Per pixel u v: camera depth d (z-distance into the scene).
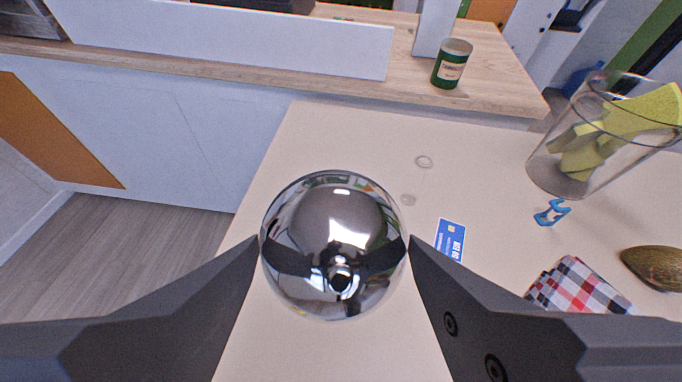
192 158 1.112
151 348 0.061
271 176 0.558
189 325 0.074
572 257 0.472
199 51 0.758
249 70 0.753
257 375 0.341
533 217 0.533
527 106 0.729
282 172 0.567
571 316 0.053
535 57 2.191
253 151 1.034
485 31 1.074
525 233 0.508
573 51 2.459
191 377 0.077
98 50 0.770
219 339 0.091
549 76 2.297
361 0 2.324
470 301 0.078
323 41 0.696
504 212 0.538
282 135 0.644
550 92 2.668
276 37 0.702
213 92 0.848
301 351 0.361
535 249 0.487
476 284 0.083
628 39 2.334
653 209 0.569
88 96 0.915
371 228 0.113
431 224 0.507
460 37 1.015
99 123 1.014
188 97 0.875
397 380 0.348
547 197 0.571
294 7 0.851
